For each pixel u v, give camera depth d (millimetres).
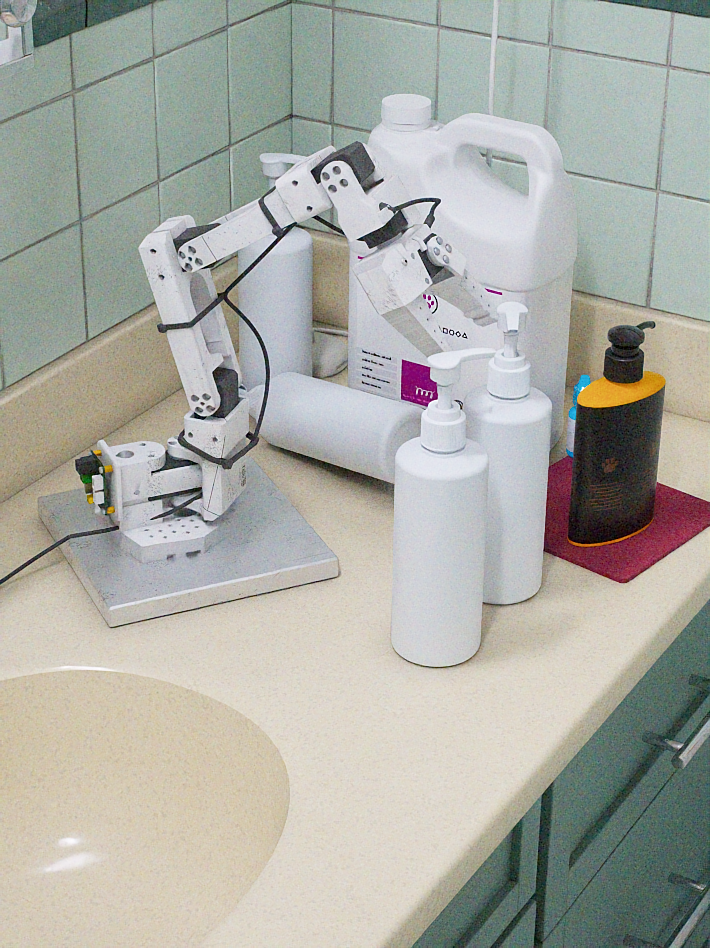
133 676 1484
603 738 1568
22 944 1439
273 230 1446
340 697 1451
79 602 1559
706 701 1787
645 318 1828
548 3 1767
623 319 1841
